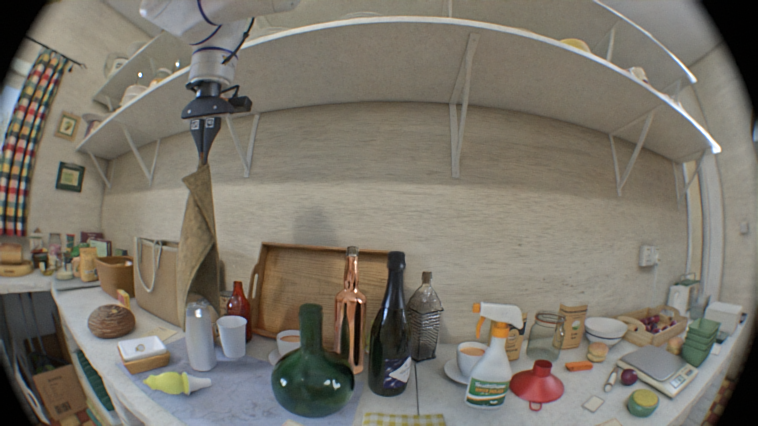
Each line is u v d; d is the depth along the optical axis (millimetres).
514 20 574
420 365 523
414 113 704
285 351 464
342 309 474
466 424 292
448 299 659
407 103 709
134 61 603
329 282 674
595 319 533
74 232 715
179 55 716
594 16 365
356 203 711
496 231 652
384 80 599
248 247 753
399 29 395
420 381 449
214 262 378
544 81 465
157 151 872
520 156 652
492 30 349
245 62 479
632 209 568
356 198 712
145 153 893
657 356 227
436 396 389
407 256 682
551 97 525
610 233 585
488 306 359
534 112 634
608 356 375
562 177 627
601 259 587
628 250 564
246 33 325
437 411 340
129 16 616
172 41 604
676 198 505
